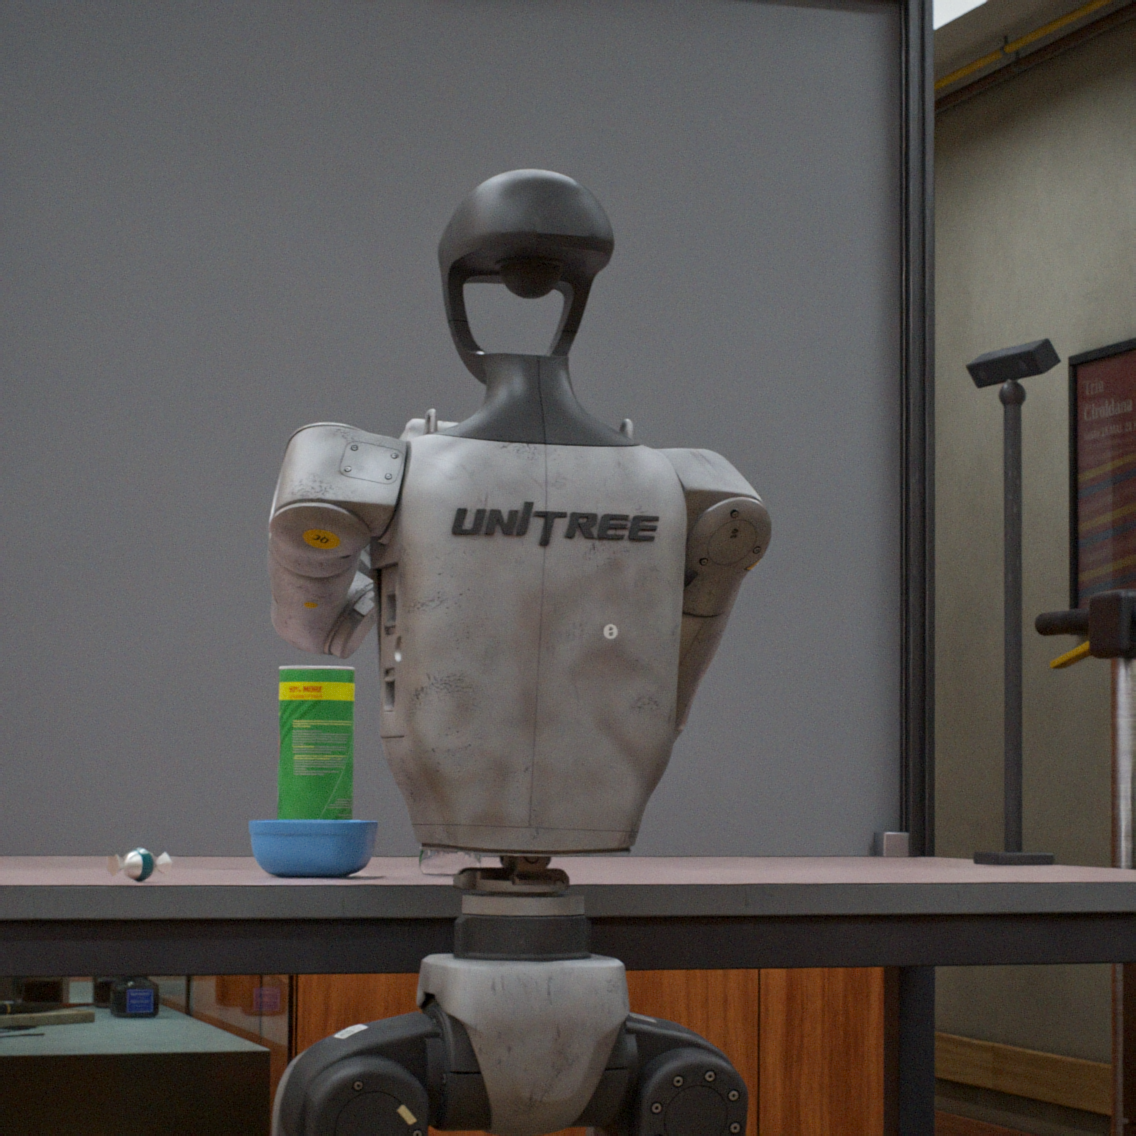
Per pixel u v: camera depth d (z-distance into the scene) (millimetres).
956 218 7199
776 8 3168
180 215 2952
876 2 3206
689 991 4743
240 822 2930
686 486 2029
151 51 2953
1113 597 3382
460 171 3046
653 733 1990
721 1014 4758
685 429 3104
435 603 1944
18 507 2882
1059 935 2365
